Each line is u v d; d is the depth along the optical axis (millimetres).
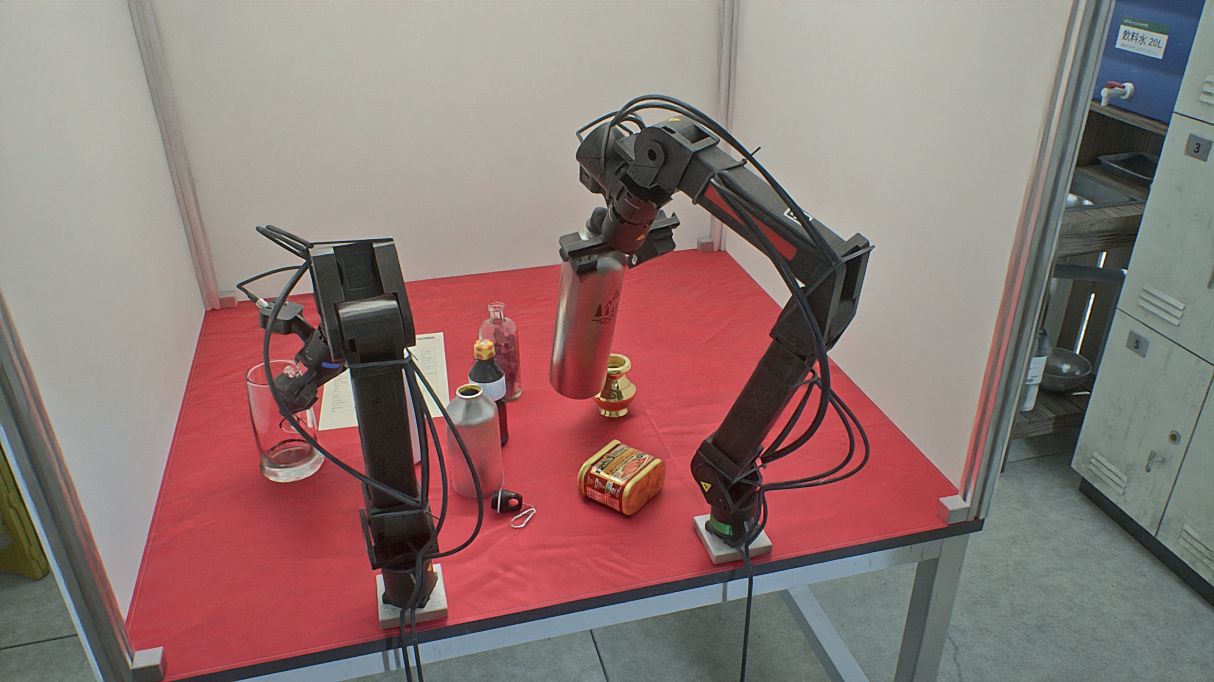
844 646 1744
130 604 1148
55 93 1136
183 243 1745
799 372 1033
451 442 1294
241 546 1240
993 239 1180
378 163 1841
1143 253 2133
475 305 1872
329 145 1800
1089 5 942
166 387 1471
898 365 1446
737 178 998
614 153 1074
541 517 1287
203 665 1062
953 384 1309
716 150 1025
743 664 1236
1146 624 2082
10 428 858
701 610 2132
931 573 1332
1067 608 2127
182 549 1236
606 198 1157
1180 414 2093
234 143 1752
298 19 1680
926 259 1332
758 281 1947
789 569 1223
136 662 1032
